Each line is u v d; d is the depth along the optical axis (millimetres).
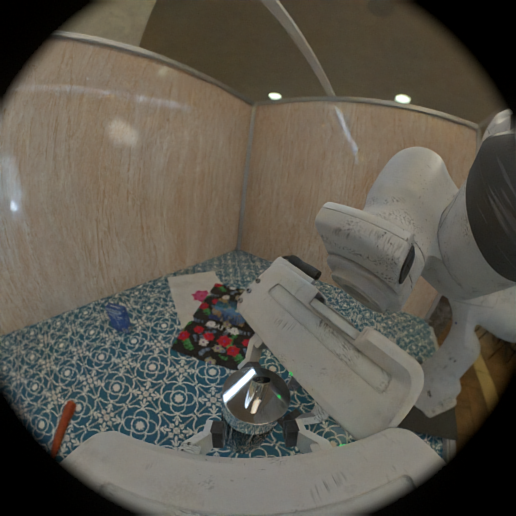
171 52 1170
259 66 1520
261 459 57
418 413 234
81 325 432
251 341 177
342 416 88
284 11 236
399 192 125
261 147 1033
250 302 194
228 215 1131
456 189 114
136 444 52
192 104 667
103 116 403
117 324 464
